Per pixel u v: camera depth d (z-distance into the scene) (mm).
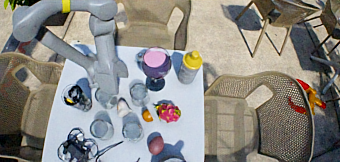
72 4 357
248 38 1909
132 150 628
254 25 2025
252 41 1896
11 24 1735
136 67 784
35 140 840
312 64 1871
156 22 1288
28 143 817
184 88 760
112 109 690
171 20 1906
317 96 1661
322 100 1643
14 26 278
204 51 1758
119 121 672
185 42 1008
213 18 1988
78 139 621
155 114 699
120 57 799
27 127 859
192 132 679
